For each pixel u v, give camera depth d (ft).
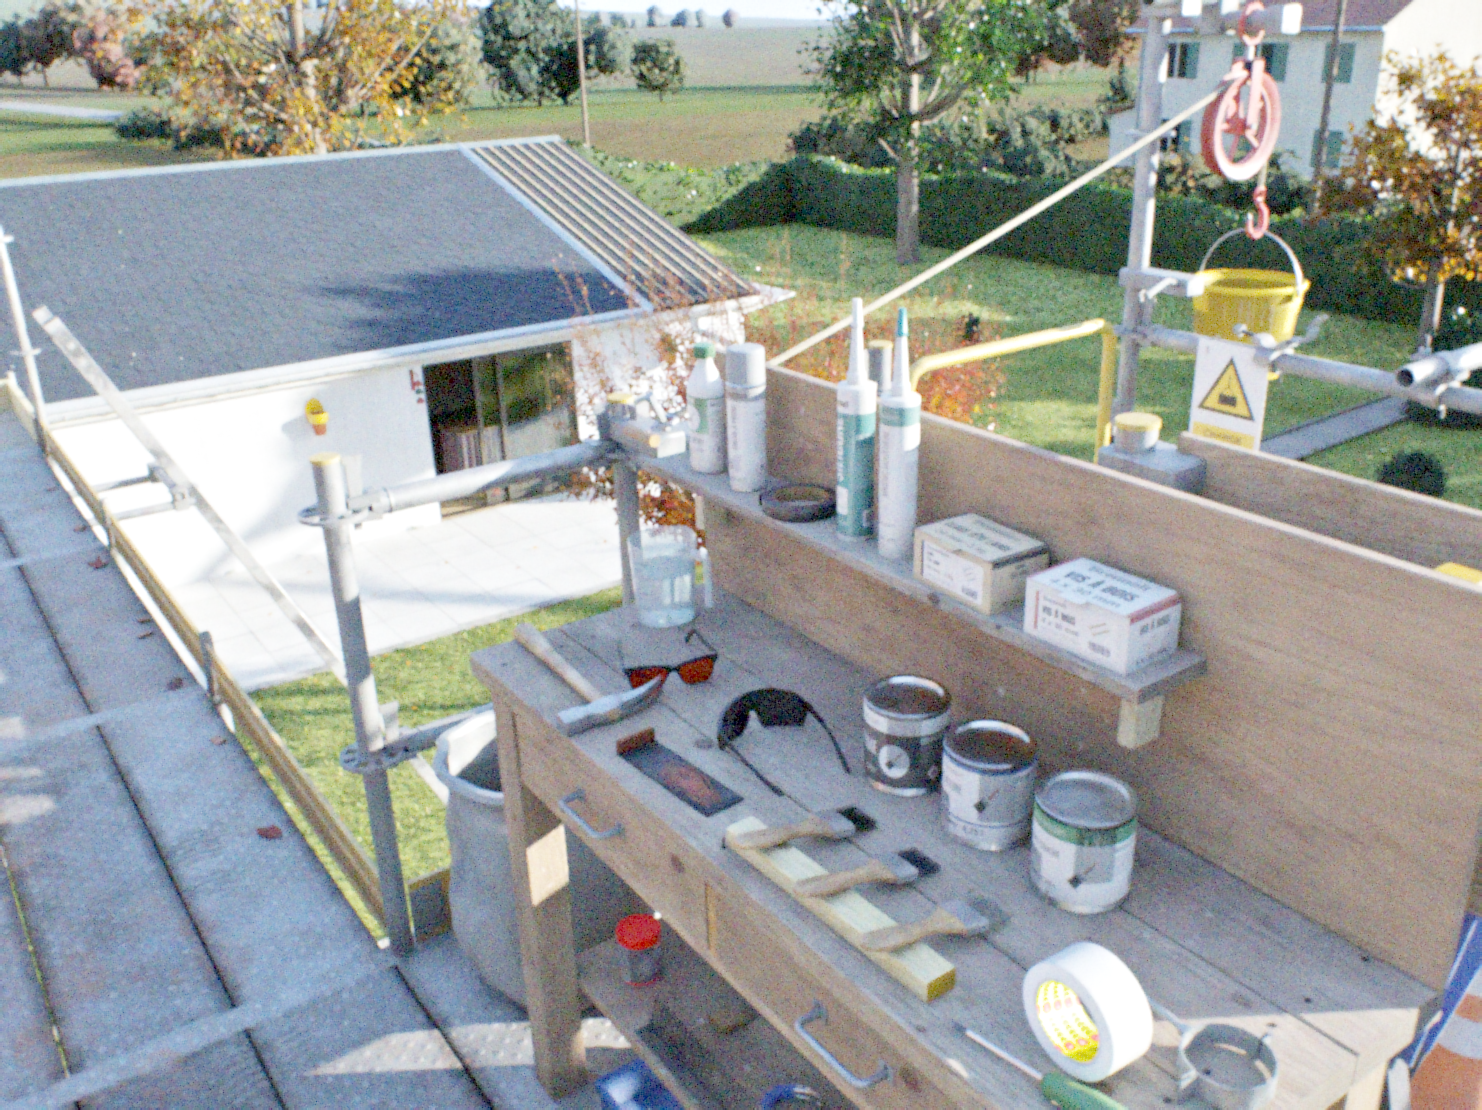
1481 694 3.823
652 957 7.184
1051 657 4.733
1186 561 4.593
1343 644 4.159
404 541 51.796
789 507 5.981
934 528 5.242
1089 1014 4.150
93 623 13.838
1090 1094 3.700
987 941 4.496
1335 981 4.249
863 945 4.224
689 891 5.311
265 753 11.151
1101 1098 3.680
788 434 6.416
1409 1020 4.111
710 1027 6.921
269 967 8.651
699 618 6.975
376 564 49.650
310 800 10.047
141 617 13.947
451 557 50.107
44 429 19.585
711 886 5.007
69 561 15.508
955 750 4.917
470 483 7.932
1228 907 4.613
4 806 10.569
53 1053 7.972
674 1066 6.661
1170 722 4.836
